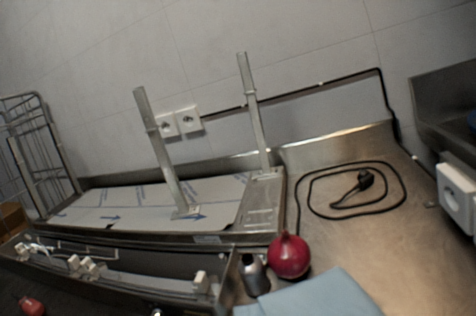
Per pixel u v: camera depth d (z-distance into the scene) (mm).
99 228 620
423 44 540
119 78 884
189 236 497
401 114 590
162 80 821
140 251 481
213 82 760
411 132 588
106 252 515
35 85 1087
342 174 586
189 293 364
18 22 1055
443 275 248
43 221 761
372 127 589
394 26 558
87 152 1035
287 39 662
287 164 689
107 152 986
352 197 485
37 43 1025
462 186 271
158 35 794
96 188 975
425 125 513
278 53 677
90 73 932
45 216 788
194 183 750
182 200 570
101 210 737
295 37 653
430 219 340
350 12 591
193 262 417
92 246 544
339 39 614
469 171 278
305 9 629
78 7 894
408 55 559
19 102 1174
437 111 530
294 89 681
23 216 882
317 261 361
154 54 812
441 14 511
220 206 569
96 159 1022
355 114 635
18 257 585
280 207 495
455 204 304
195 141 823
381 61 586
